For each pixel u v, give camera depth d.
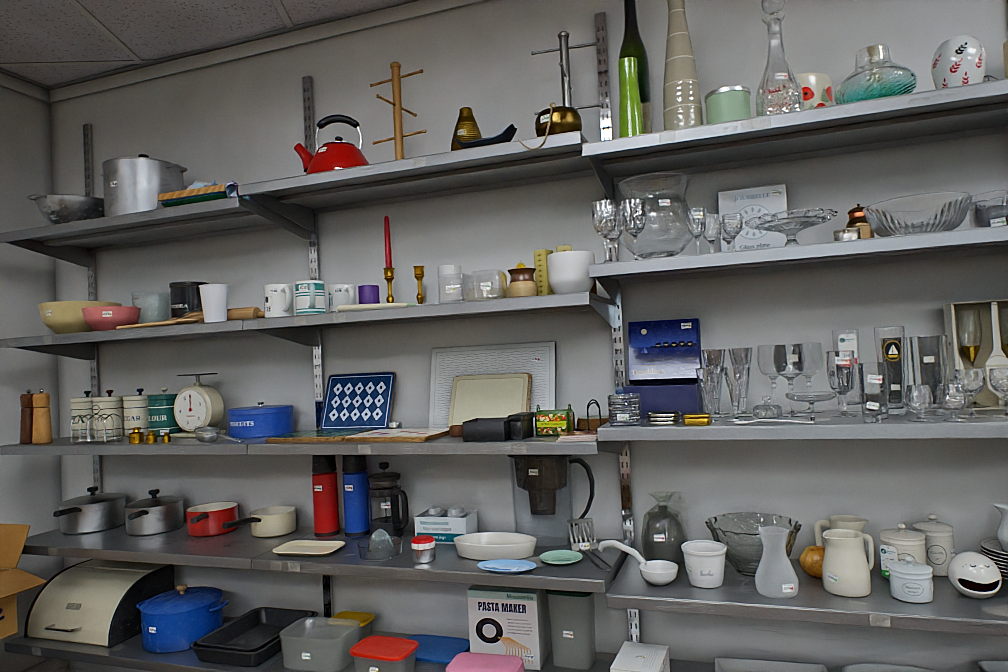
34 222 2.592
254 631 2.178
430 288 2.126
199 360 2.420
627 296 1.923
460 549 1.799
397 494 2.016
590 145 1.595
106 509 2.338
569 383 1.974
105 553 2.073
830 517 1.686
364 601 2.186
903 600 1.432
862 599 1.458
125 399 2.331
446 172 1.883
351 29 2.221
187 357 2.438
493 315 2.036
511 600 1.850
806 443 1.764
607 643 1.926
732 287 1.830
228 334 2.358
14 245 2.310
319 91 2.272
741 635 1.809
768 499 1.792
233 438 2.084
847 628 1.726
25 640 2.218
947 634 1.654
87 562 2.442
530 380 1.974
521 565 1.689
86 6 2.094
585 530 1.952
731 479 1.824
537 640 1.827
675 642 1.865
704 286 1.854
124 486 2.527
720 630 1.827
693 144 1.645
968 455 1.646
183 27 2.244
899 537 1.542
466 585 2.071
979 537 1.635
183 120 2.461
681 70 1.647
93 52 2.390
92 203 2.316
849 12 1.746
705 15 1.864
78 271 2.620
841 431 1.411
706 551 1.651
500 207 2.053
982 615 1.344
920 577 1.418
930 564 1.579
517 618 1.844
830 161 1.756
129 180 2.164
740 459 1.817
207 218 2.154
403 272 2.158
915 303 1.687
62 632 2.192
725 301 1.836
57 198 2.265
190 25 2.233
